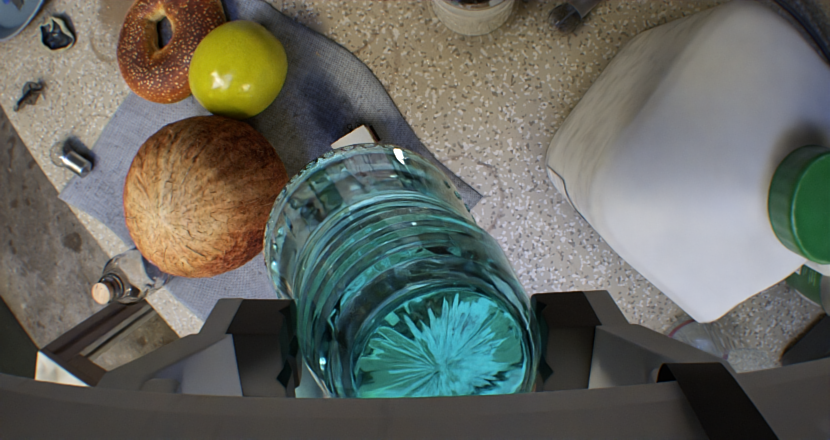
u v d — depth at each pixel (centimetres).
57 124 49.1
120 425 6.4
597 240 48.2
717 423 5.9
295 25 46.3
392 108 47.1
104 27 47.2
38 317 153.1
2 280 152.0
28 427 6.1
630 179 27.3
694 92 26.2
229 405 7.0
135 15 44.4
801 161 21.8
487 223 48.5
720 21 26.2
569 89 46.1
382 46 46.4
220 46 40.3
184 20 43.9
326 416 6.8
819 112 24.6
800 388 6.7
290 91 47.3
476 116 47.0
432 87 46.7
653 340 9.9
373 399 7.3
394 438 6.5
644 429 6.4
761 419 5.8
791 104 24.5
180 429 6.5
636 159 27.2
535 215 48.1
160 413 6.7
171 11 44.1
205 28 44.0
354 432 6.6
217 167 37.0
